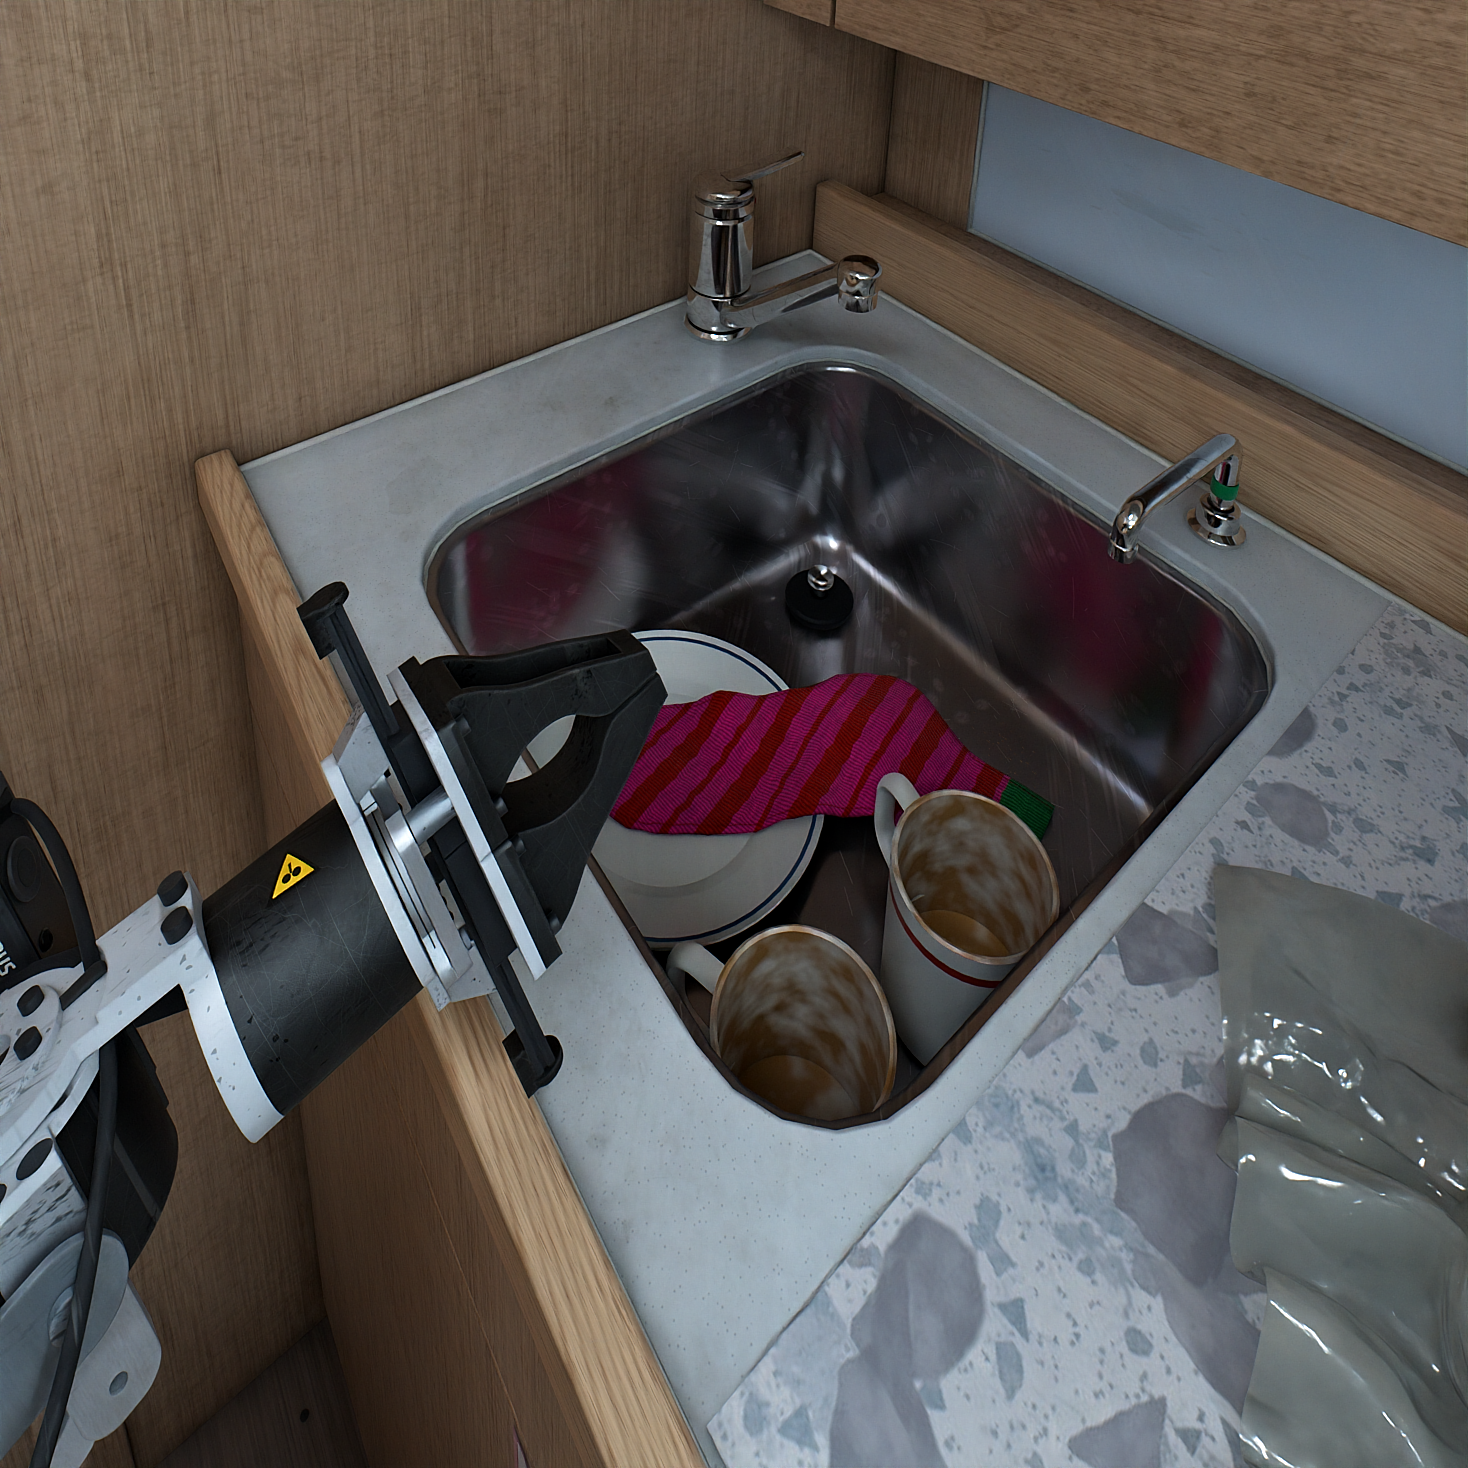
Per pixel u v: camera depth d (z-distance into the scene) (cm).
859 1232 33.5
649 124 80.5
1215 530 62.3
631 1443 28.1
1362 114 49.6
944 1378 30.5
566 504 68.2
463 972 30.4
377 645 54.1
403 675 33.6
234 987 27.4
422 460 67.5
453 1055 36.1
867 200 90.7
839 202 91.6
